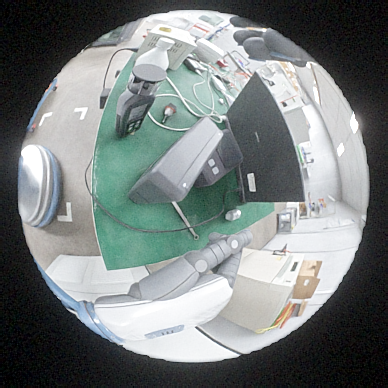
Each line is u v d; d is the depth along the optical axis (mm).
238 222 386
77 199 619
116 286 322
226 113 409
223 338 335
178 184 78
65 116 519
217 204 340
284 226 2831
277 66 3860
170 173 76
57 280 137
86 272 339
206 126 101
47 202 342
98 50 502
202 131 97
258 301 432
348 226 840
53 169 420
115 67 786
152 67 101
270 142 238
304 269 450
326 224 1664
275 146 225
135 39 895
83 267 365
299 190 176
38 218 255
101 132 190
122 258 184
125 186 214
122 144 217
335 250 670
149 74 98
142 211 227
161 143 269
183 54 240
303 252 1217
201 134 96
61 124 503
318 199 3564
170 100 299
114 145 207
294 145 173
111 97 200
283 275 449
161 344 85
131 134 230
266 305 375
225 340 306
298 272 447
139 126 221
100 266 445
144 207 230
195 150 90
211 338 115
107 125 198
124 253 189
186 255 111
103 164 192
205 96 394
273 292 386
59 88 341
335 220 1523
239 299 545
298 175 175
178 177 79
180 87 330
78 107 599
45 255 276
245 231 149
